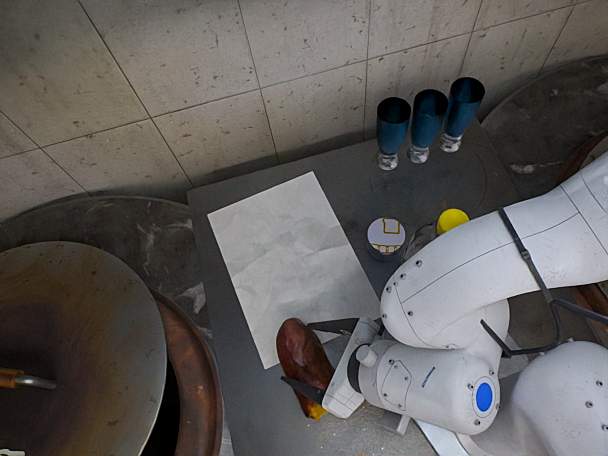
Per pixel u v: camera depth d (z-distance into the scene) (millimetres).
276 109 872
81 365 686
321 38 748
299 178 845
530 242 352
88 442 643
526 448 454
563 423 367
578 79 892
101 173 902
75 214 858
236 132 901
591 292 695
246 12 668
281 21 698
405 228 787
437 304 381
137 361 688
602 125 845
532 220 362
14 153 793
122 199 863
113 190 961
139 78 722
